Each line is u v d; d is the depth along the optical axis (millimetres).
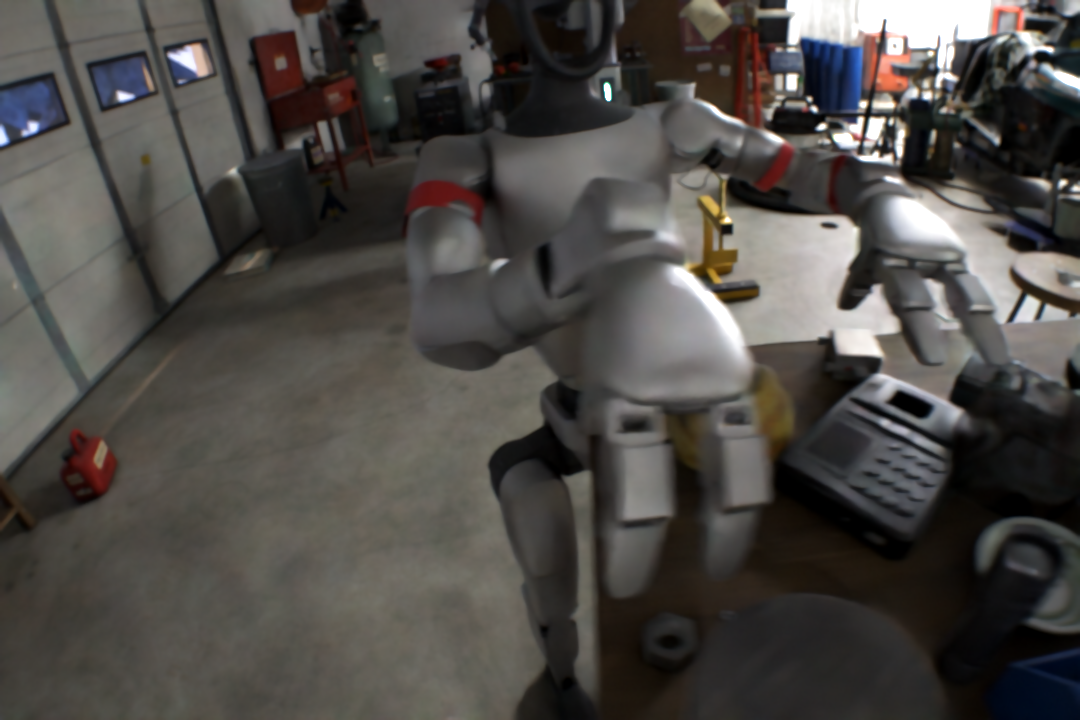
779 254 2830
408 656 1278
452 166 540
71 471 1764
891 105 5336
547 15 541
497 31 3813
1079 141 2470
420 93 3426
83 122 2474
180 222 3313
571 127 571
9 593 1467
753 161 644
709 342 288
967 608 320
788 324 2282
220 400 2308
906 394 468
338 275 3267
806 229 3063
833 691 221
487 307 404
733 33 3741
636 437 270
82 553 1612
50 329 2281
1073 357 475
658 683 322
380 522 1656
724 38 3763
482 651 1275
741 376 283
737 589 369
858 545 381
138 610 1418
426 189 524
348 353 2503
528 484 756
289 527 1666
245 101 4151
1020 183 3472
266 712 1162
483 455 1858
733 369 283
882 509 375
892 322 2200
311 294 3095
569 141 569
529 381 2170
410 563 1518
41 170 2223
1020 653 284
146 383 2511
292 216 3764
